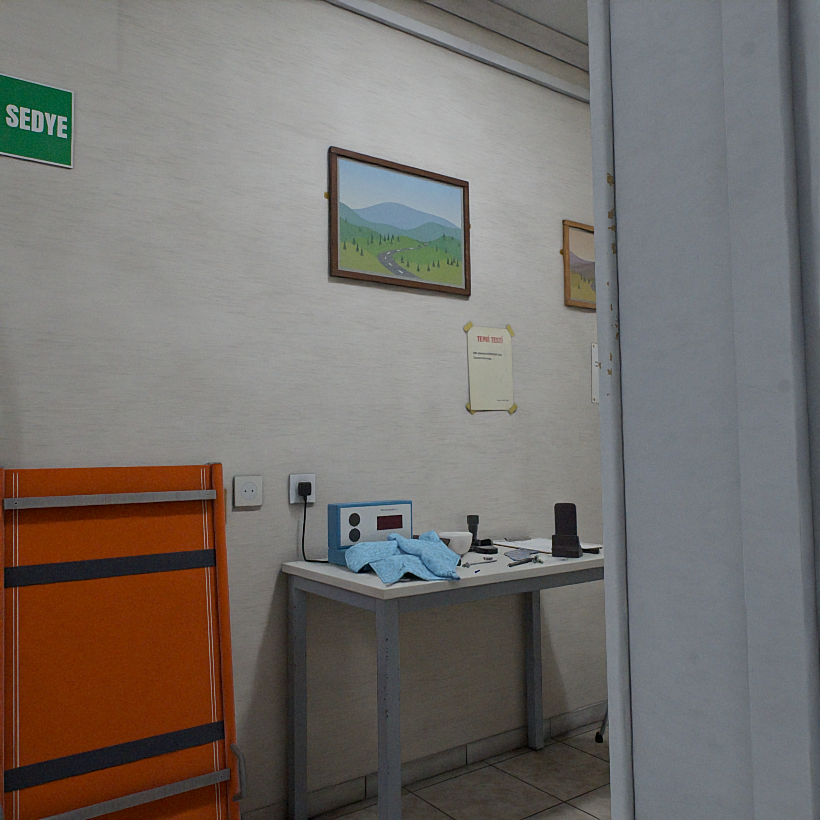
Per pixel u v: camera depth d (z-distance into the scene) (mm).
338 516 2056
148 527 1821
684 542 390
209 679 1833
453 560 1927
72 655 1670
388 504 2154
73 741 1638
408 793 2287
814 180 340
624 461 423
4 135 1777
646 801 405
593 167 439
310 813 2137
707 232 383
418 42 2545
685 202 394
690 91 394
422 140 2530
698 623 382
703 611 380
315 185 2275
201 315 2041
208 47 2098
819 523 334
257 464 2111
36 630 1639
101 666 1700
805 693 326
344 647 2241
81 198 1876
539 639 2629
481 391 2616
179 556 1849
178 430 1985
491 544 2345
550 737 2714
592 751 2582
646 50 417
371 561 1914
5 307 1762
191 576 1858
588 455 2927
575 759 2517
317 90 2299
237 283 2108
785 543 335
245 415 2099
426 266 2499
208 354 2046
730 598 368
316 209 2272
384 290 2402
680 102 398
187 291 2022
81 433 1844
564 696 2772
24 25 1822
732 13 362
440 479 2491
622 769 412
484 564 2044
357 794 2230
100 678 1694
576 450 2888
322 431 2240
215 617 1872
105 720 1683
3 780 1540
